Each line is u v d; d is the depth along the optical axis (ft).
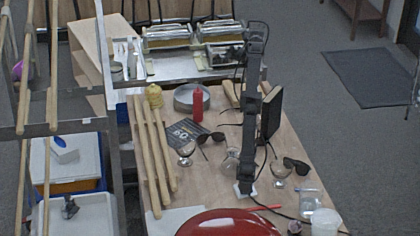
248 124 8.164
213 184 8.667
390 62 16.821
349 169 13.051
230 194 8.499
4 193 12.313
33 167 11.628
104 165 13.072
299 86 15.782
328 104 15.106
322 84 15.875
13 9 19.390
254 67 8.153
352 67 16.574
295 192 8.547
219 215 7.774
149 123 9.579
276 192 8.543
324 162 13.237
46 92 9.890
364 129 14.256
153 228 7.891
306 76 16.197
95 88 10.030
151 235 7.758
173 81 10.812
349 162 13.246
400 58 17.053
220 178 8.776
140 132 9.397
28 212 11.873
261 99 7.928
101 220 10.832
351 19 19.060
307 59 16.949
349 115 14.722
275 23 18.772
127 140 12.541
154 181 8.471
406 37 17.470
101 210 11.041
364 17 17.689
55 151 11.695
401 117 14.676
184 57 11.434
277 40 17.856
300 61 16.853
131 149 12.296
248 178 8.383
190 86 10.517
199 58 11.330
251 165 8.272
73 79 15.945
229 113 10.132
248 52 8.253
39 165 11.703
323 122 14.470
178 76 10.868
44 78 15.970
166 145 9.125
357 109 14.938
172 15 17.861
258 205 8.323
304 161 9.115
